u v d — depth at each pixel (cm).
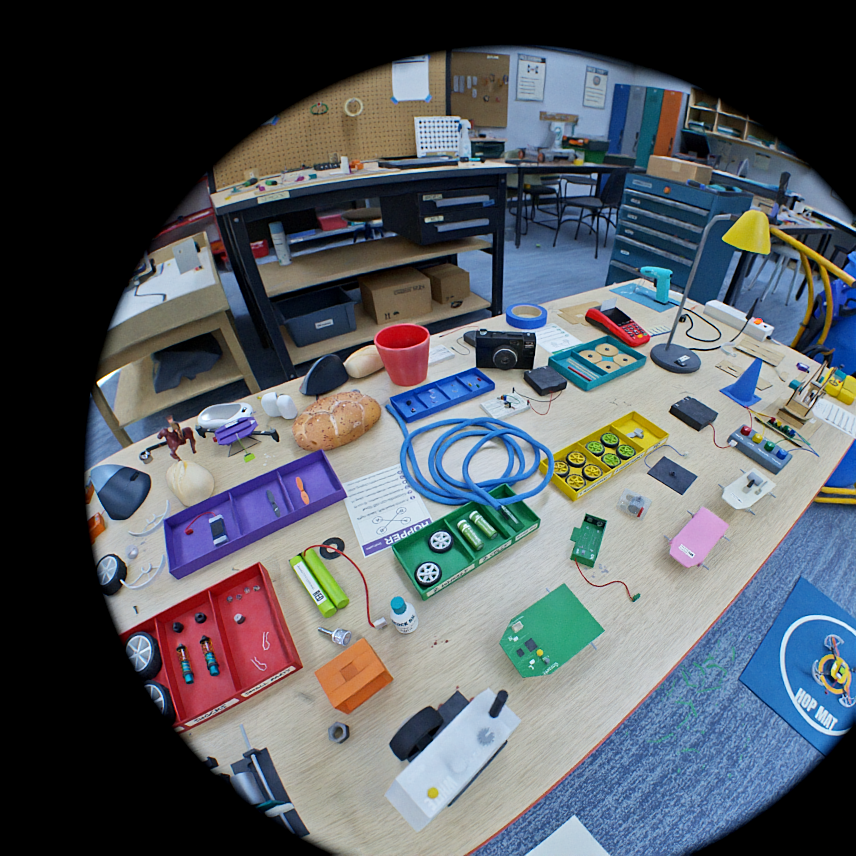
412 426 68.0
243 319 238.4
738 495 55.8
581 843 71.9
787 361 93.7
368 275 204.8
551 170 324.0
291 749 33.4
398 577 47.6
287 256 171.3
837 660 98.1
